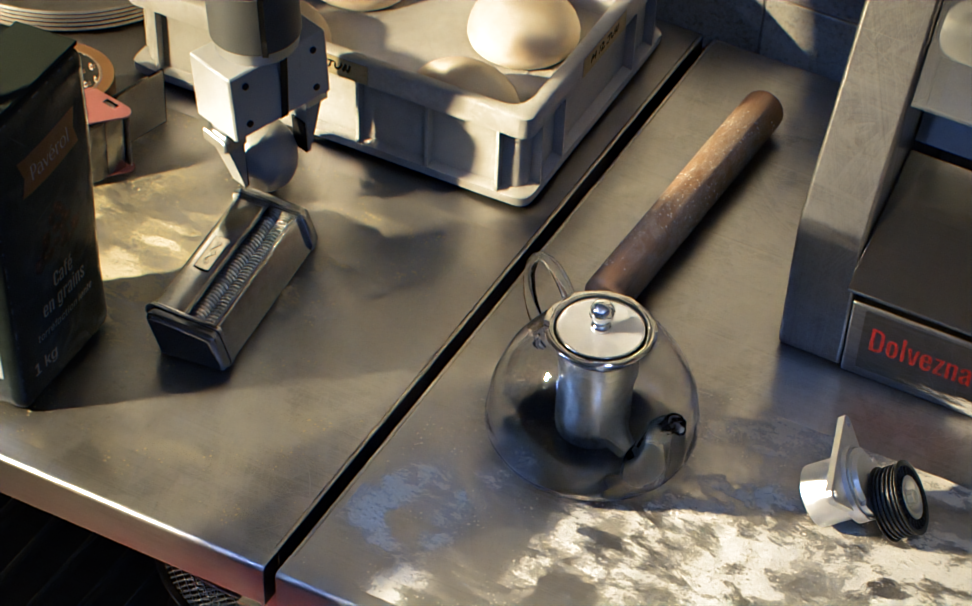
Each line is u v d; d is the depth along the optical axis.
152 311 1.814
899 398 1.880
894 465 1.744
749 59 2.178
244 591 1.730
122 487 1.743
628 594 1.712
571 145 2.045
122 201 1.965
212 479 1.756
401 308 1.903
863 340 1.865
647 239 1.928
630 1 2.052
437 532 1.738
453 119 1.971
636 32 2.099
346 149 2.037
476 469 1.786
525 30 2.097
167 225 1.949
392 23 2.153
